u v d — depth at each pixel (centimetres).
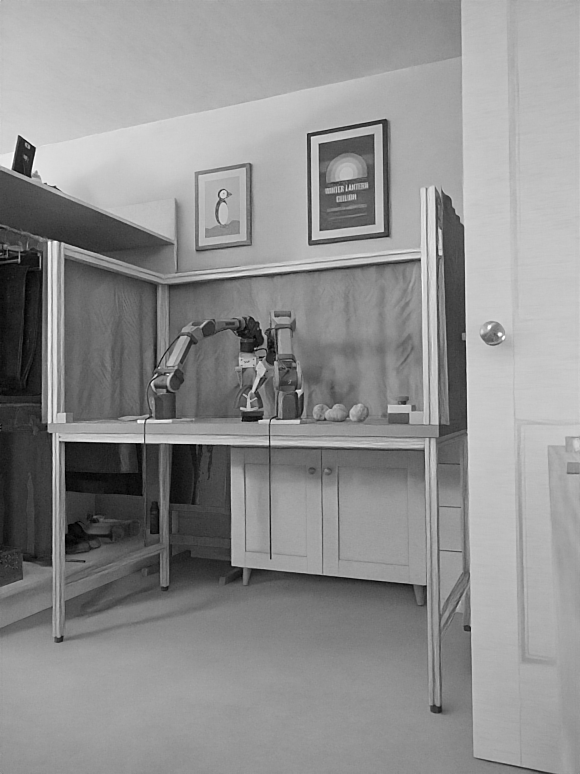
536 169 144.6
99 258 244.5
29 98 332.5
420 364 241.8
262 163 334.5
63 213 291.9
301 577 301.1
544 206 143.8
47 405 225.9
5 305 268.3
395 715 167.9
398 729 160.7
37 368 273.0
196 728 162.2
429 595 169.8
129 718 167.8
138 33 275.2
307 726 162.6
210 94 329.8
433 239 170.0
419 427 170.6
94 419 249.4
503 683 144.3
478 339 147.7
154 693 182.1
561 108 142.8
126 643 220.3
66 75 309.6
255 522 281.2
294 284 264.5
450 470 247.8
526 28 146.0
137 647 216.6
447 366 177.3
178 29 272.5
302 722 164.7
